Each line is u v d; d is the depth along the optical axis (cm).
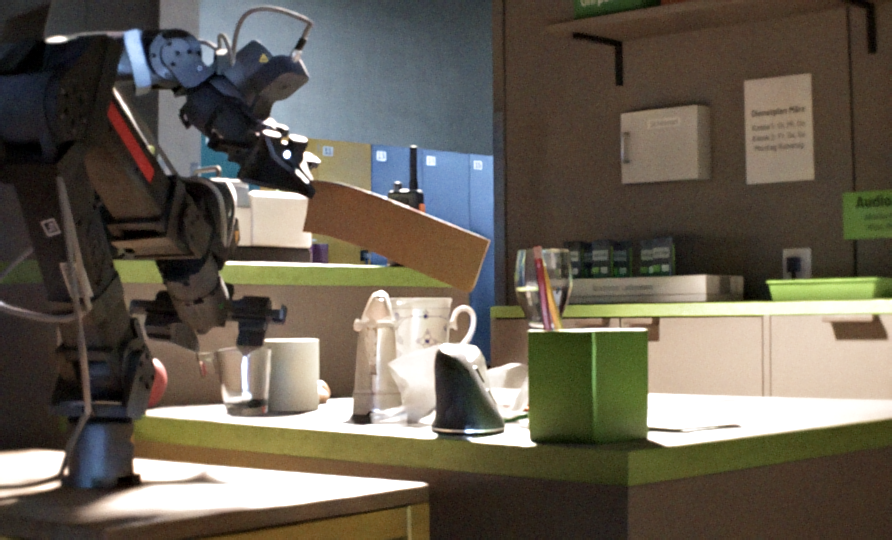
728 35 408.9
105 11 627.0
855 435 153.1
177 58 165.5
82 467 132.9
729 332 353.8
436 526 141.6
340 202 159.1
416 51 967.5
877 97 376.4
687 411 176.2
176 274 151.7
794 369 341.0
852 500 152.5
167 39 166.3
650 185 427.0
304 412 179.8
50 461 157.3
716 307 356.6
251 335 161.3
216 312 157.9
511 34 465.2
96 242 130.9
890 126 373.7
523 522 134.0
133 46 164.9
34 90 122.3
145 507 119.6
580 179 445.0
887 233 373.2
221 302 157.8
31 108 122.1
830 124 386.1
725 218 408.9
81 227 128.6
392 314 178.2
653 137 417.9
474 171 927.0
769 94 398.7
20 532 112.7
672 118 413.4
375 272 228.9
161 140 598.4
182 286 152.1
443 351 150.2
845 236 381.8
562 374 135.2
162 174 143.5
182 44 165.7
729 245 407.8
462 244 152.5
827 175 386.5
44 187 126.2
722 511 135.6
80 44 127.7
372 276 228.5
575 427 134.0
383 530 132.0
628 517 125.9
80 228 128.4
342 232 158.8
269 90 163.9
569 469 130.5
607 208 437.7
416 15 968.4
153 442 174.2
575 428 134.0
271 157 163.3
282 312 160.3
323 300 221.5
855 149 380.8
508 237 464.5
